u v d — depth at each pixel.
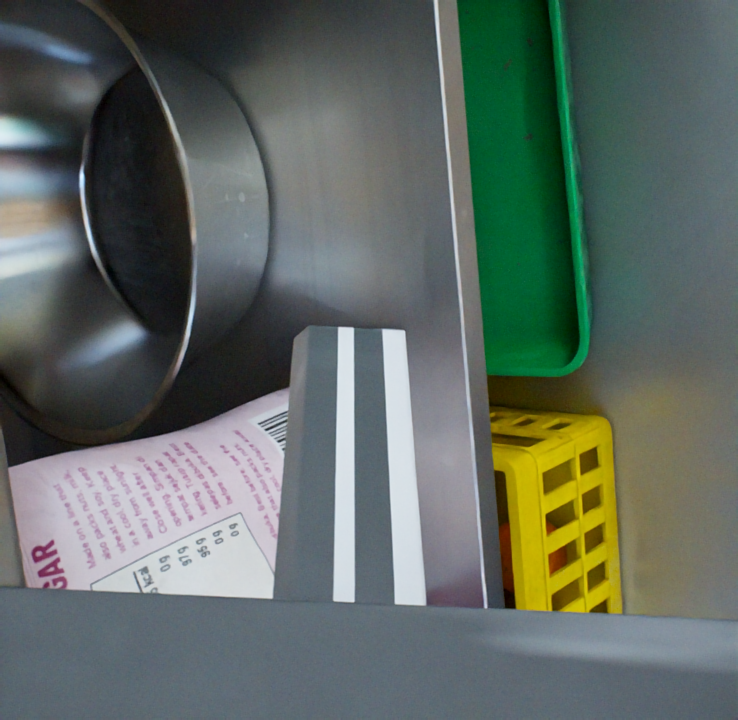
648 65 0.881
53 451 0.973
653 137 0.890
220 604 0.093
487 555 0.676
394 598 0.110
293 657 0.090
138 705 0.085
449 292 0.649
